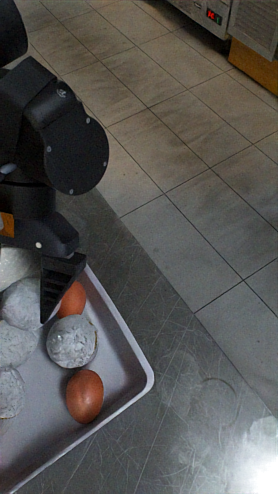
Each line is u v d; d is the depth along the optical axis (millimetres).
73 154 234
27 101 204
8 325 382
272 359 1267
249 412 390
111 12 2582
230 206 1636
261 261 1478
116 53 2312
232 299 1391
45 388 399
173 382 407
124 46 2352
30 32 2461
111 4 2640
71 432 369
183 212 1624
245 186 1697
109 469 365
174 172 1757
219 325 1336
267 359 1268
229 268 1464
